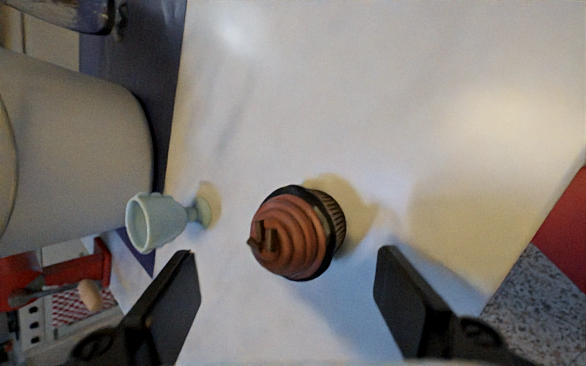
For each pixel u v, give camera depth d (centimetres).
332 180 16.9
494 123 11.4
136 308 7.2
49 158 22.8
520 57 10.7
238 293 24.4
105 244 49.9
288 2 17.9
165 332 7.9
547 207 10.6
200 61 25.0
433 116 12.9
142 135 30.4
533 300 67.5
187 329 9.6
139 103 32.5
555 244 63.1
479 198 12.0
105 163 26.8
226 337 26.3
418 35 13.0
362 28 14.8
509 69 11.0
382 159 14.7
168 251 32.9
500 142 11.4
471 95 11.9
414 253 14.0
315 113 17.3
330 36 16.1
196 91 25.9
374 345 16.0
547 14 10.1
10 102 21.0
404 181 14.1
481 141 11.8
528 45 10.5
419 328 7.5
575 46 9.7
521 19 10.6
